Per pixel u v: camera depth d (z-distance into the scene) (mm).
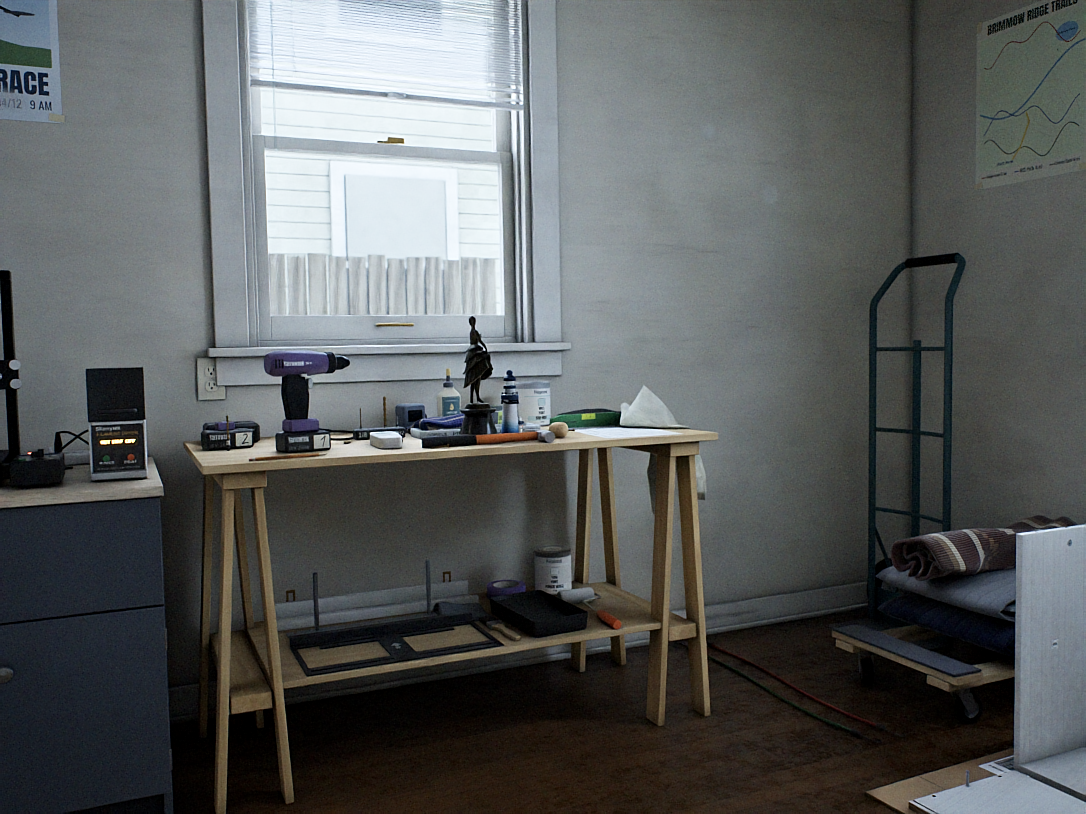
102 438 2013
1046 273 3049
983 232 3263
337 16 2629
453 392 2704
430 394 2817
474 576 2901
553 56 2908
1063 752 2218
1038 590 2157
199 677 2474
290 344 2702
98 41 2412
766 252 3290
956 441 3404
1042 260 3060
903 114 3514
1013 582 2538
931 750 2297
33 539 1864
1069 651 2210
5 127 2337
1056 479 3047
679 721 2501
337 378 2687
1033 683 2165
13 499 1840
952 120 3363
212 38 2506
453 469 2857
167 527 2534
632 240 3071
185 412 2539
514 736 2423
